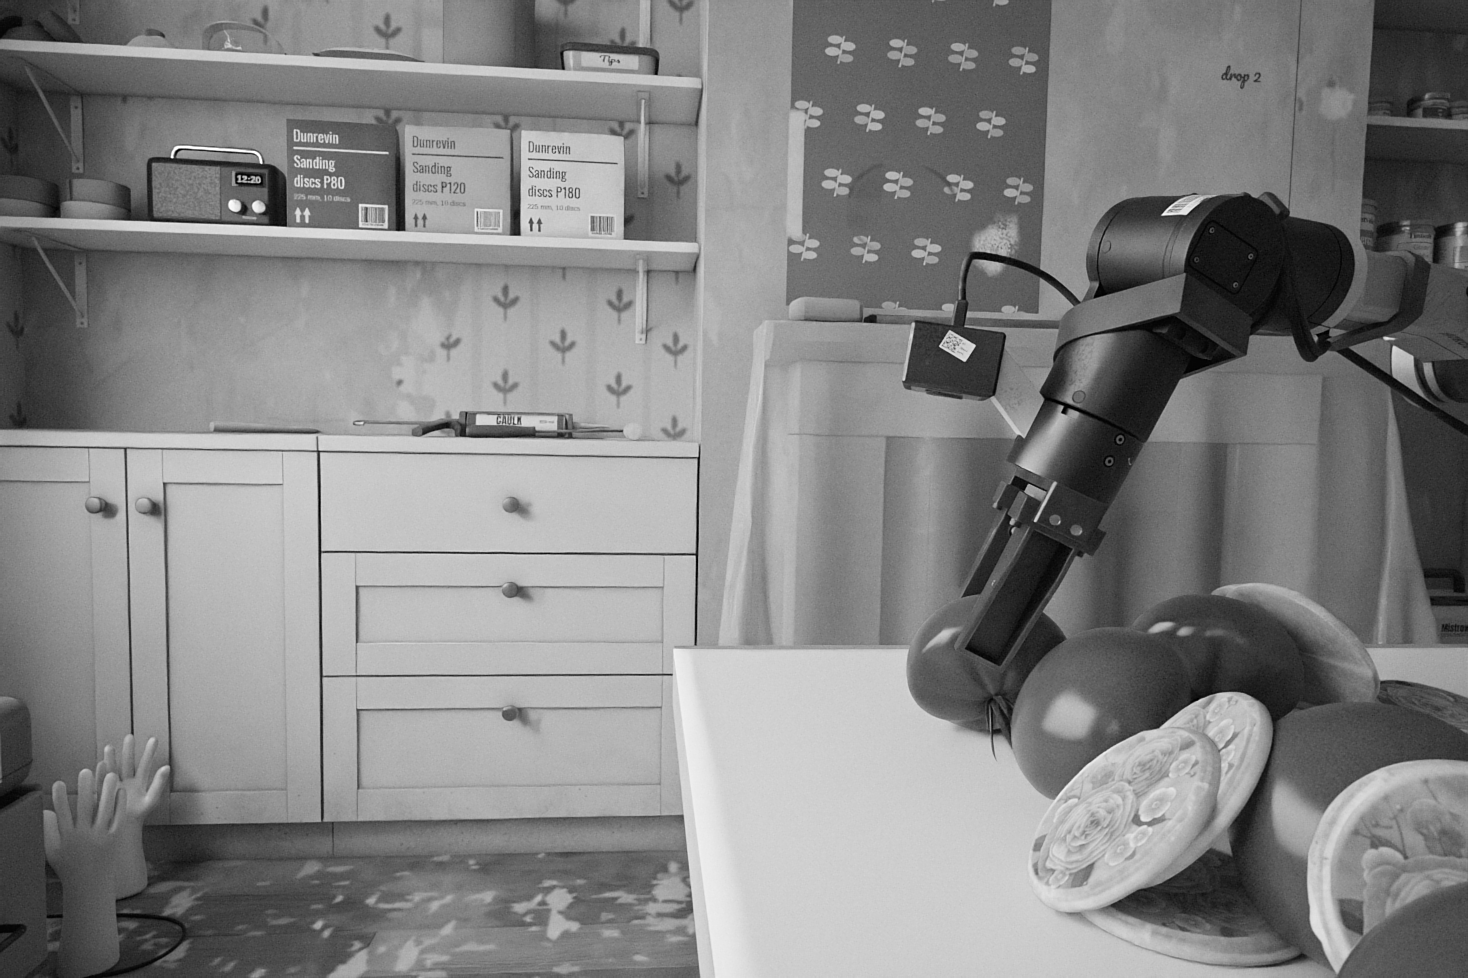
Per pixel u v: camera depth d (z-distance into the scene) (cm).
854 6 182.1
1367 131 209.1
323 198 191.7
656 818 196.7
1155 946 28.7
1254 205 41.9
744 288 184.0
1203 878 32.1
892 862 34.6
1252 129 191.5
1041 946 29.1
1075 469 44.8
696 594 193.5
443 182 193.9
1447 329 49.9
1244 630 44.3
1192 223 41.7
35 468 174.7
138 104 203.6
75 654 178.3
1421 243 215.8
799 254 184.5
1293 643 45.0
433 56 208.7
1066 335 46.4
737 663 64.0
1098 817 31.7
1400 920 18.3
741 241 183.3
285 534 179.8
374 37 207.2
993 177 187.1
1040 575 44.8
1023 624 43.9
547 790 188.0
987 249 188.0
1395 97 230.5
